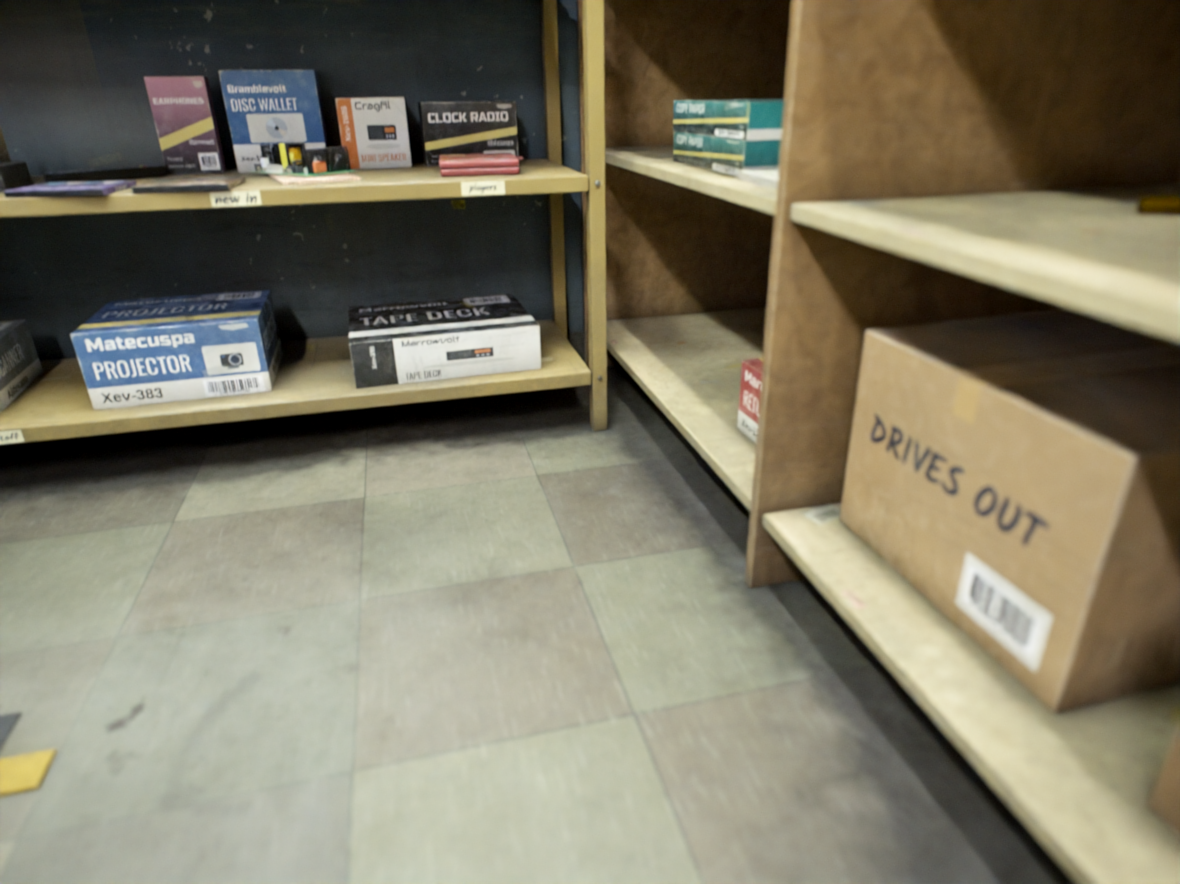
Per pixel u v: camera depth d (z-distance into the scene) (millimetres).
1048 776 629
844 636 976
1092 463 617
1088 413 657
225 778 786
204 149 1466
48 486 1381
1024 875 678
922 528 836
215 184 1214
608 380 1847
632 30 1638
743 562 1131
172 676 925
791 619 1009
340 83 1564
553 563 1135
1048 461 659
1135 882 545
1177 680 720
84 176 1340
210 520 1263
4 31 1398
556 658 945
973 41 831
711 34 1681
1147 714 689
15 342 1454
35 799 765
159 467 1446
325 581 1101
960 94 852
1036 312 1000
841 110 825
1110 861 560
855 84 818
